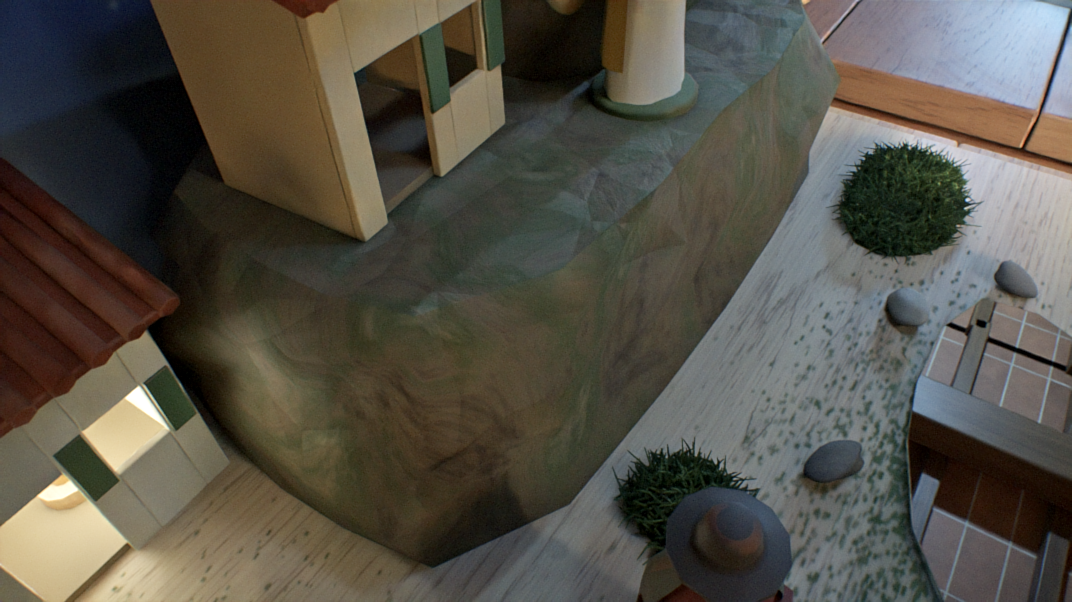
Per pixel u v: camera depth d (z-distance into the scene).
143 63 0.285
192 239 0.247
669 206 0.275
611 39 0.270
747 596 0.146
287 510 0.275
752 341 0.329
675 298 0.309
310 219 0.244
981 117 0.512
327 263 0.228
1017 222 0.383
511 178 0.258
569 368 0.234
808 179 0.418
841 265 0.364
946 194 0.381
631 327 0.279
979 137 0.522
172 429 0.258
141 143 0.297
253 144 0.233
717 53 0.323
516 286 0.217
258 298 0.227
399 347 0.209
